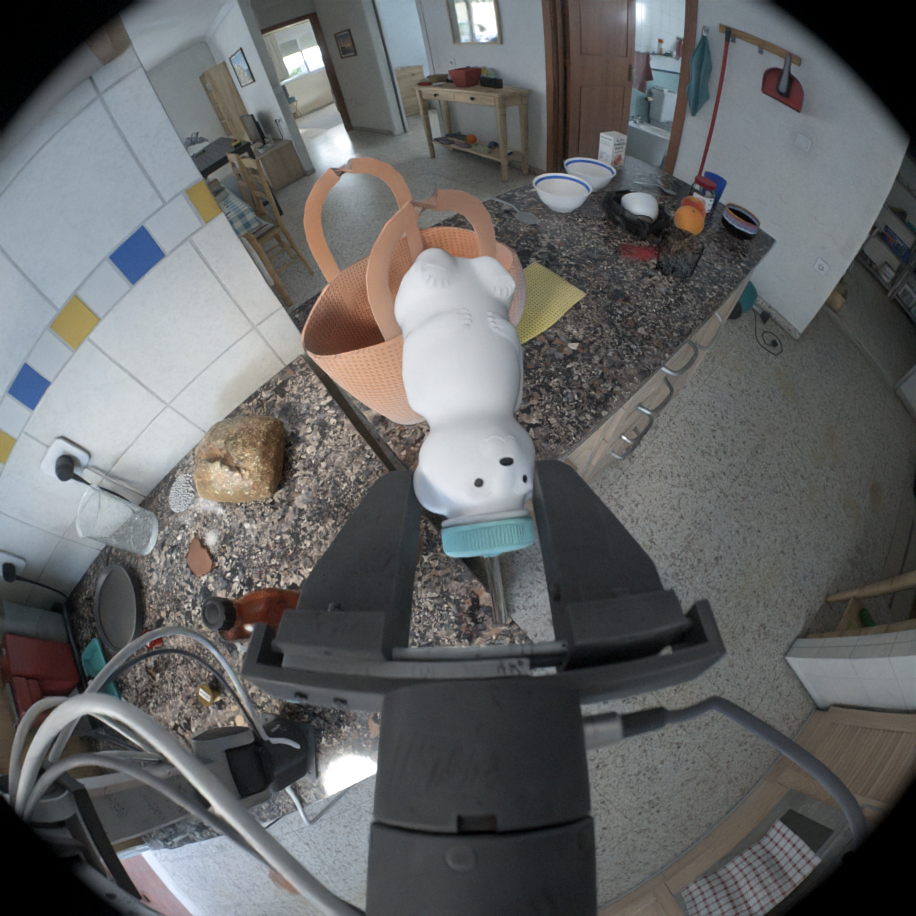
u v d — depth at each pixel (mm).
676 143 1299
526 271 632
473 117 2275
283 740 334
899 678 342
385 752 70
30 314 214
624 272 611
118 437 452
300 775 346
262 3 1200
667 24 1152
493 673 90
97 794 87
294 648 95
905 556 901
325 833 933
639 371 523
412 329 165
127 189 227
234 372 561
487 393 158
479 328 158
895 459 1122
